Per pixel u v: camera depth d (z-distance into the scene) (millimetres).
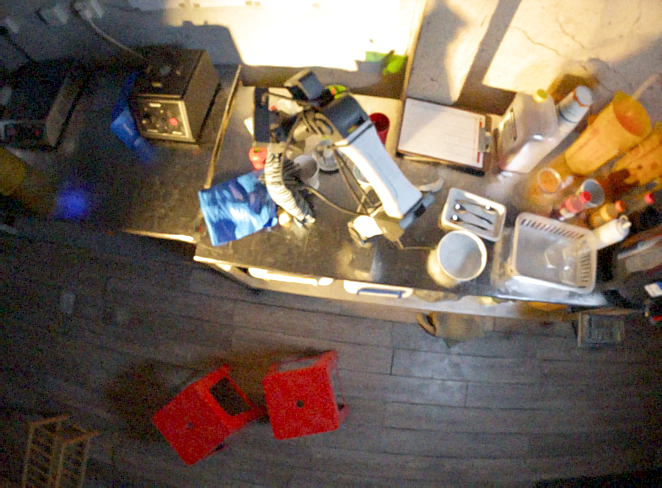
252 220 1157
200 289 1928
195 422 1334
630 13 789
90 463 1674
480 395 1744
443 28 930
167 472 1671
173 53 1115
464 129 1213
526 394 1731
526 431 1679
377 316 1869
